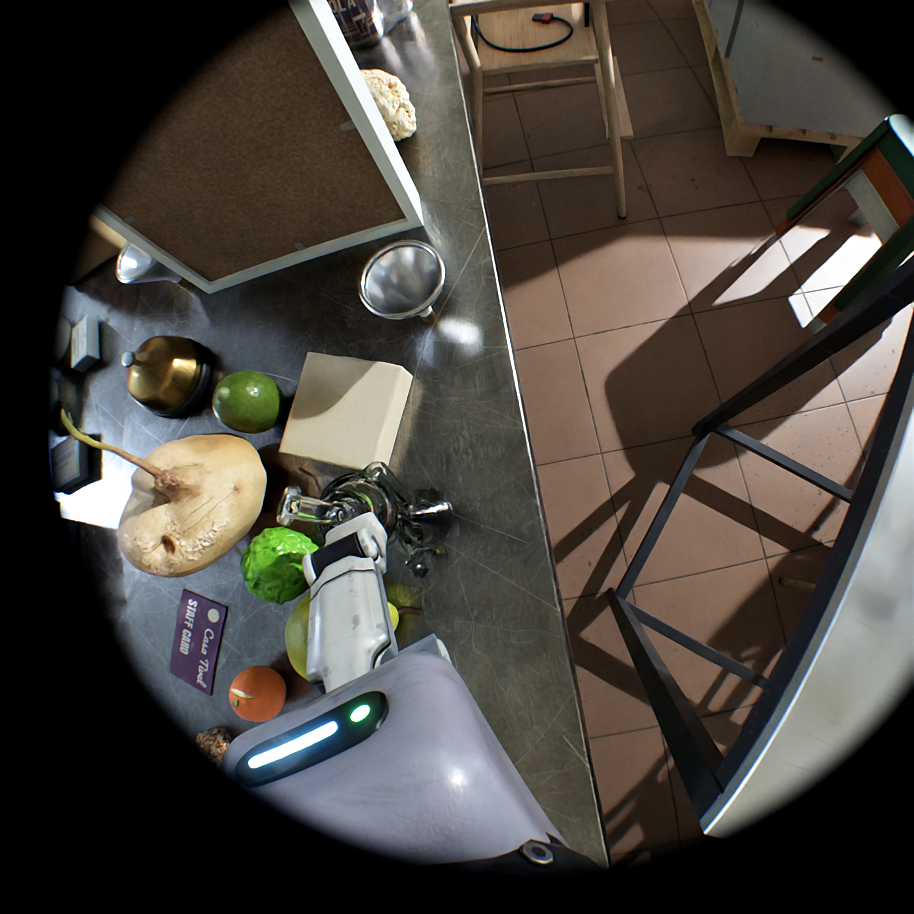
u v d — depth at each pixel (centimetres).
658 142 155.6
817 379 126.5
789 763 24.1
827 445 121.2
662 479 124.1
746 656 109.2
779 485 120.0
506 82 172.4
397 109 40.3
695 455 111.6
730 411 96.3
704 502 121.1
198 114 24.0
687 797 100.6
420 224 40.4
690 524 120.0
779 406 125.8
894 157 82.5
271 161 29.9
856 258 135.4
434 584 32.1
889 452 29.9
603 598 117.4
